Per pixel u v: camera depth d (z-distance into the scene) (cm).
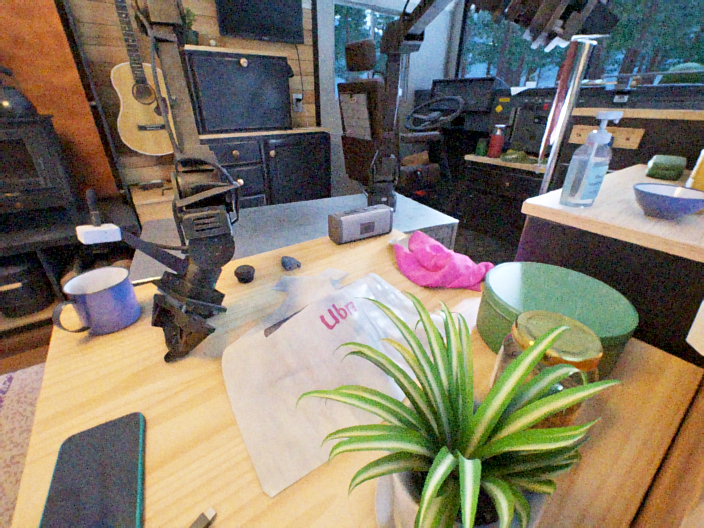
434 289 60.7
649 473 31.0
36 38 144.2
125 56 166.3
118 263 153.4
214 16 181.8
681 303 46.3
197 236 39.1
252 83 179.5
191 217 38.8
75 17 151.0
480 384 40.6
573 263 56.9
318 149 220.2
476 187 231.0
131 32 154.6
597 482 30.3
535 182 194.7
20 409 53.3
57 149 137.5
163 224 104.0
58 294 139.4
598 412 37.0
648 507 26.4
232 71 171.5
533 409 21.5
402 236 80.7
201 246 40.0
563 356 27.4
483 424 23.2
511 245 220.9
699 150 89.1
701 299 44.5
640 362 44.1
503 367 35.3
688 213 48.5
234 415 36.5
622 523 27.4
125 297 49.1
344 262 70.5
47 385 40.2
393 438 19.9
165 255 42.3
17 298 135.2
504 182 210.8
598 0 34.9
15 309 136.8
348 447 18.6
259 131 193.6
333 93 241.9
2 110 115.3
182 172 44.7
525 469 19.3
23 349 128.3
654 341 50.1
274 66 182.9
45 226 142.7
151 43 51.6
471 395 24.6
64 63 152.2
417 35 74.8
